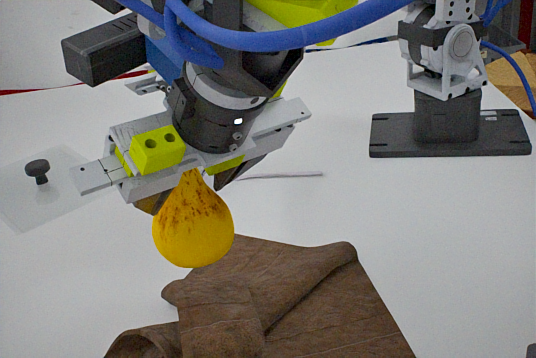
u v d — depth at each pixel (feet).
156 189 1.432
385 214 2.314
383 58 3.849
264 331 1.823
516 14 8.524
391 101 3.242
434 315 1.814
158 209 1.609
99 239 2.405
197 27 0.869
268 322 1.798
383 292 1.931
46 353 1.875
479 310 1.810
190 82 1.270
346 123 3.069
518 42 7.406
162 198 1.555
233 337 1.678
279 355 1.731
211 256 1.677
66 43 1.313
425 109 2.627
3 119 3.724
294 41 0.648
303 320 1.844
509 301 1.827
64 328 1.967
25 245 2.433
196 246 1.646
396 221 2.264
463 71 2.538
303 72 3.803
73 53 1.307
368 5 0.577
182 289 1.871
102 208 2.618
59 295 2.122
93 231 2.463
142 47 1.387
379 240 2.174
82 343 1.895
